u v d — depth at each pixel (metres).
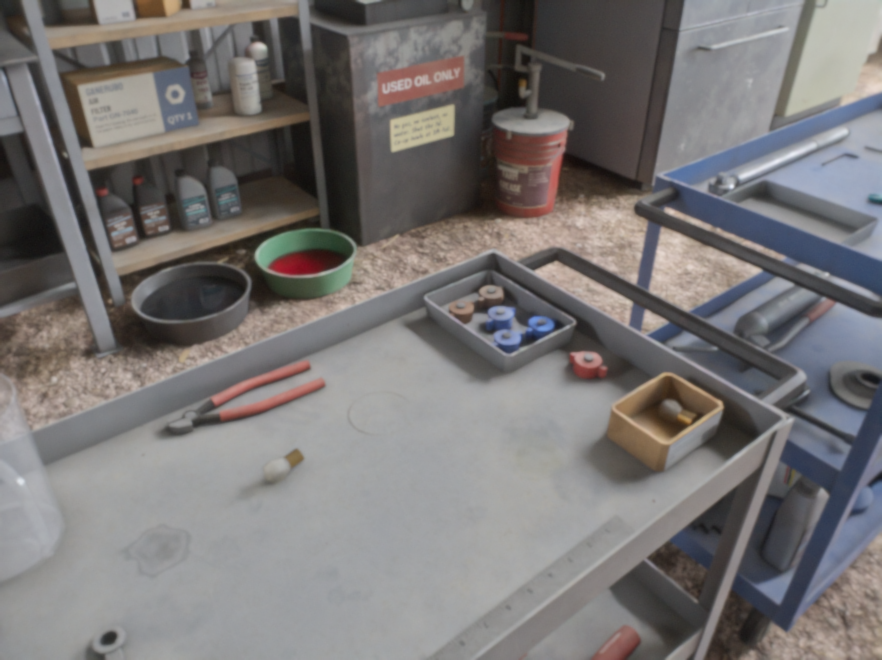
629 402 0.768
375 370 0.863
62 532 0.662
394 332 0.929
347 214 2.826
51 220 2.315
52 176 1.920
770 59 3.305
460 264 0.985
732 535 0.845
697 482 0.714
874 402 1.029
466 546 0.649
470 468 0.729
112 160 2.247
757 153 1.366
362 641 0.573
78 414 0.729
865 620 1.487
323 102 2.663
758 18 3.095
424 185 2.884
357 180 2.672
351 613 0.593
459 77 2.745
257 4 2.395
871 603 1.519
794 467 1.182
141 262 2.458
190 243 2.560
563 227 2.978
